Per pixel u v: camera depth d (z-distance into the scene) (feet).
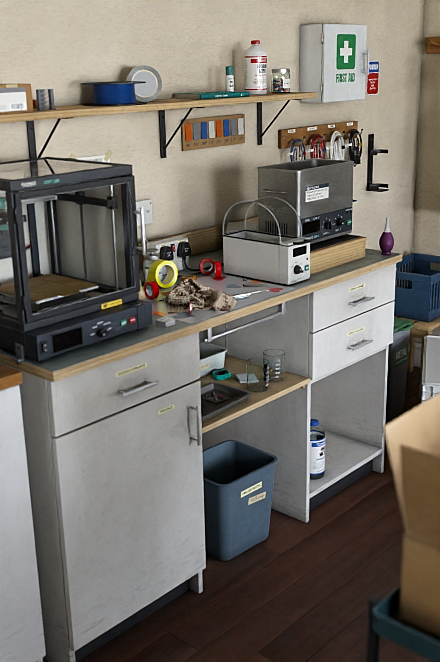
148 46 9.373
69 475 7.056
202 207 10.498
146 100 9.040
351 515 10.208
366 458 10.857
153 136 9.677
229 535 9.216
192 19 9.784
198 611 8.499
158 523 8.002
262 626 8.254
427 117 13.791
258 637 8.099
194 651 7.926
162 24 9.463
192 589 8.832
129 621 8.252
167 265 8.987
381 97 12.979
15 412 6.714
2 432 6.657
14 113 7.472
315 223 9.498
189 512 8.313
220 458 9.921
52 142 8.671
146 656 7.874
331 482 10.322
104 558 7.550
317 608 8.505
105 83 8.308
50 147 8.665
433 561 4.112
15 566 7.010
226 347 10.151
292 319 9.460
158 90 9.032
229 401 8.864
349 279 9.655
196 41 9.896
